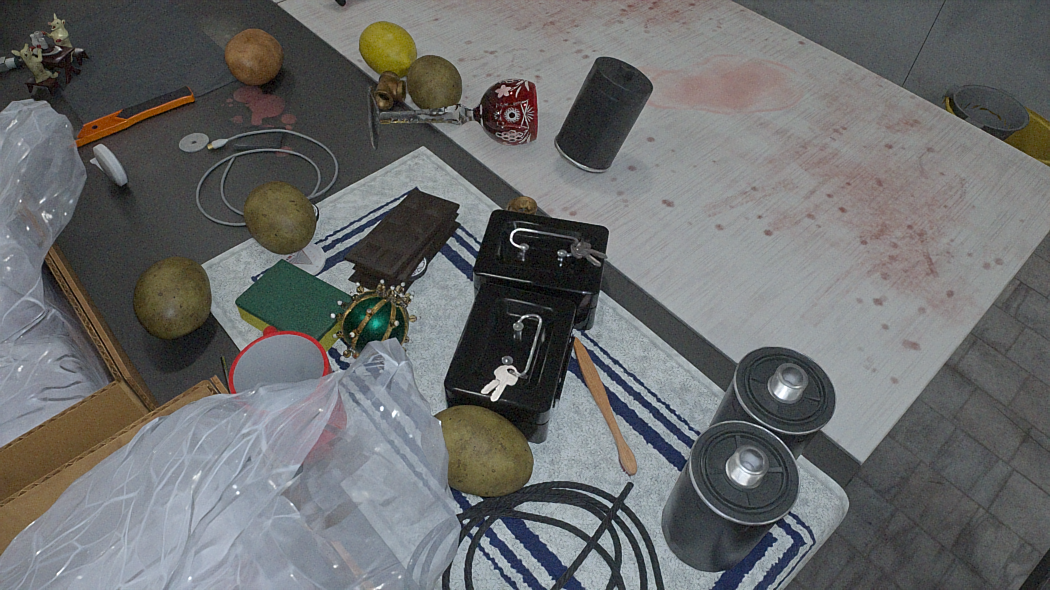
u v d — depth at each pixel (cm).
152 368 66.8
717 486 47.7
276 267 70.6
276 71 94.9
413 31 106.3
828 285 75.8
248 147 87.4
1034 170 89.8
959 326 72.6
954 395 166.6
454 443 55.1
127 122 89.4
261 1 111.4
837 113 96.1
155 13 108.5
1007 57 198.9
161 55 100.9
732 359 69.5
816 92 99.1
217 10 109.5
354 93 95.8
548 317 64.5
